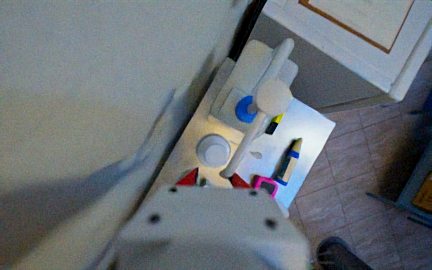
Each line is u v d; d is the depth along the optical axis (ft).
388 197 4.510
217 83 1.676
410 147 4.532
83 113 0.347
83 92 0.318
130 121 0.576
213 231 0.231
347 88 1.680
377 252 4.521
